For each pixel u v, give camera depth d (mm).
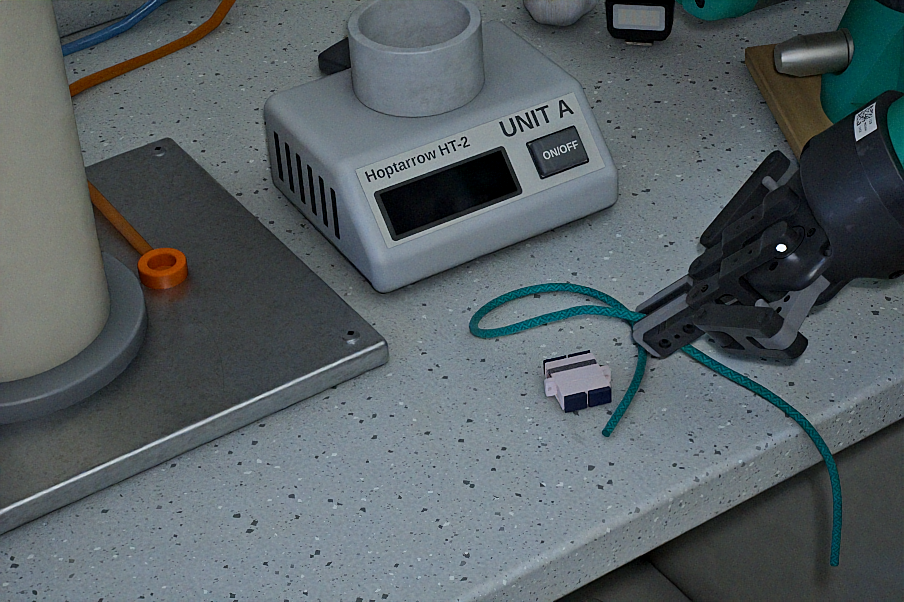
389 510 948
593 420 993
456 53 1081
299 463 979
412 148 1078
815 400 997
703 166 1172
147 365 1021
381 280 1068
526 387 1017
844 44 1150
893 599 1517
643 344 976
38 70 924
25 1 903
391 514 946
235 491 965
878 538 1504
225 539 938
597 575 946
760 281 914
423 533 934
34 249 962
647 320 967
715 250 956
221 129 1233
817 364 1020
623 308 1057
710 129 1205
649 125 1212
